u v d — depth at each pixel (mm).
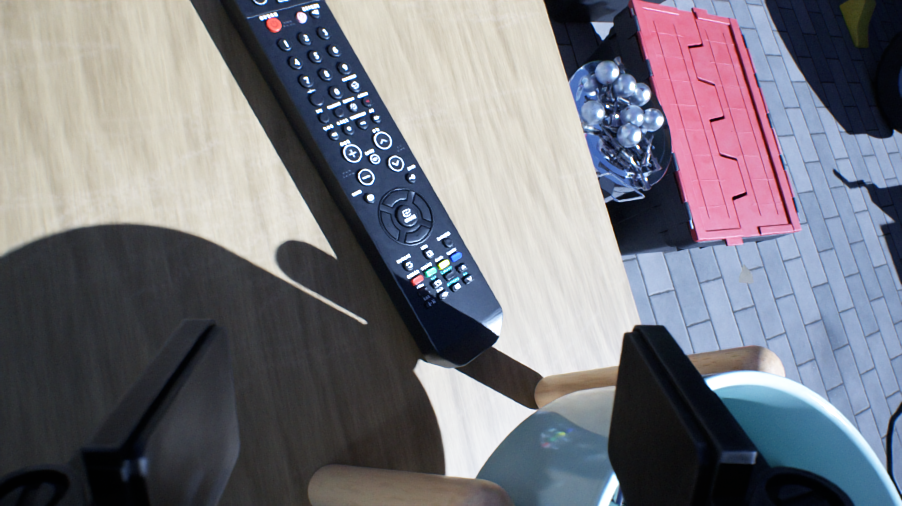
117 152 293
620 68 1196
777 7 2407
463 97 401
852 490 235
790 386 212
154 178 298
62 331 264
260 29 321
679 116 1455
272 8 328
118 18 310
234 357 294
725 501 86
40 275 265
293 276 318
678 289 1725
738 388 216
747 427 252
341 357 319
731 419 91
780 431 242
